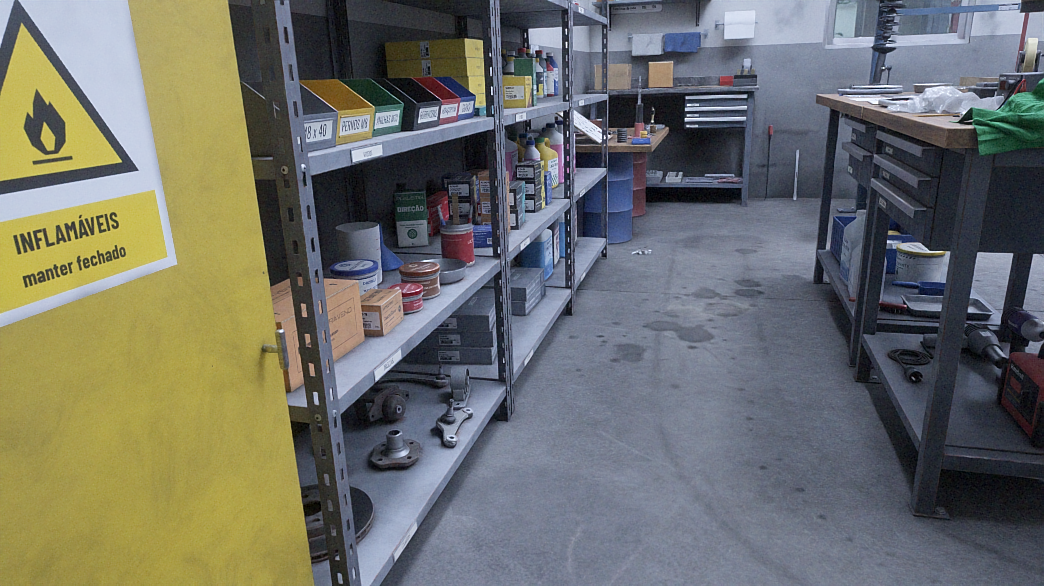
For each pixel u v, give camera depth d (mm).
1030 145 1333
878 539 1568
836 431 2038
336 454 1156
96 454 729
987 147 1342
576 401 2280
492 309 2300
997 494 1716
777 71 5447
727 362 2544
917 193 1754
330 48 1958
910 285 2658
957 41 5089
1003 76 1831
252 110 1037
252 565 994
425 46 2144
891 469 1837
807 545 1556
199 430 876
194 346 860
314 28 1877
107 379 737
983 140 1342
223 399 917
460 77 2146
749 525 1631
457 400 2011
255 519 996
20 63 628
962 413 1757
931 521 1623
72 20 677
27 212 642
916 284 2650
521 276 2869
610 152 4190
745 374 2439
